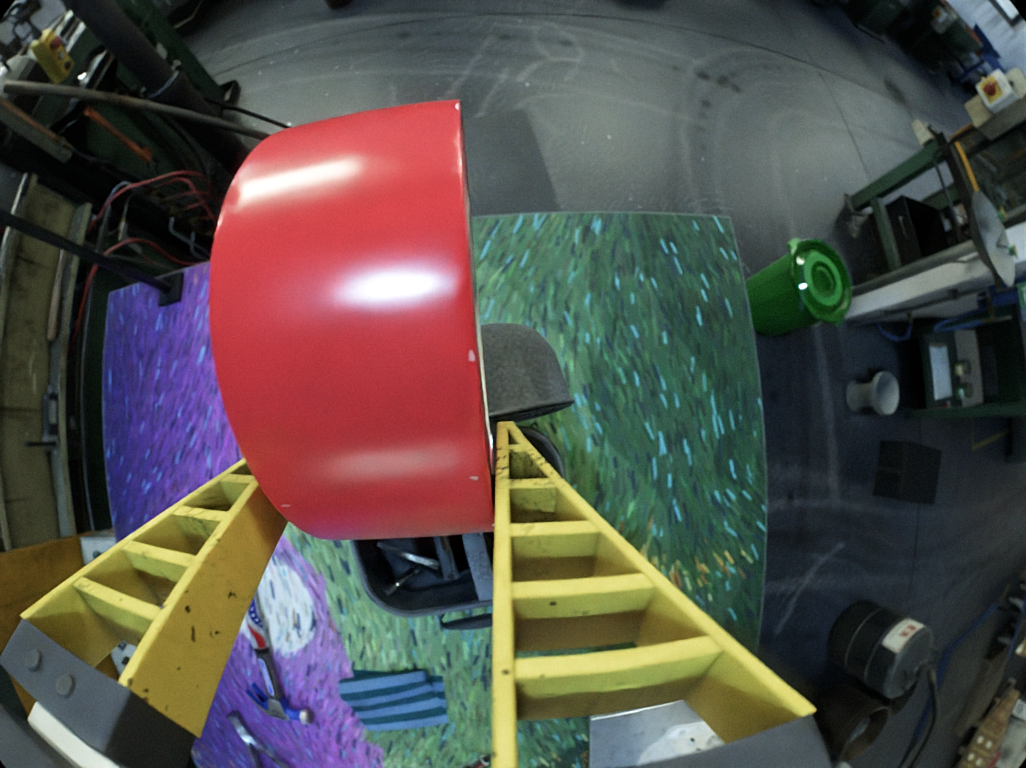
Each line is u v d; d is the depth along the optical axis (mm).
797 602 1475
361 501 76
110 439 567
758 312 1439
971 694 1389
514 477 93
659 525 590
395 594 519
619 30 1664
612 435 598
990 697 1282
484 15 1646
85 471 708
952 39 1285
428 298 61
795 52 1727
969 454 1566
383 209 61
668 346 610
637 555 60
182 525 66
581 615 57
